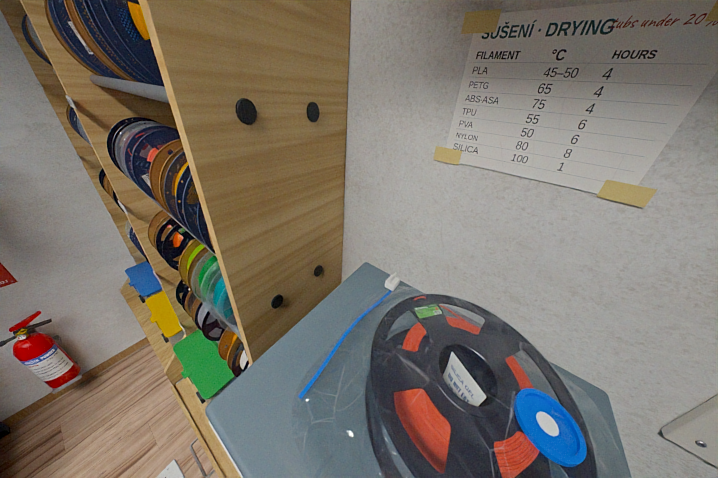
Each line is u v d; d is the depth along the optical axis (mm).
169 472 790
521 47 242
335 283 570
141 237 817
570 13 215
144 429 1276
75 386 1413
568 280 293
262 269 353
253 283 347
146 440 1238
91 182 1204
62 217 1161
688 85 191
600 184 243
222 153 250
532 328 343
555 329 324
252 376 259
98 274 1343
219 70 223
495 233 326
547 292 313
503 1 239
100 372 1497
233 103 243
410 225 408
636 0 192
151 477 1126
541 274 310
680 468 293
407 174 376
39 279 1163
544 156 263
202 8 198
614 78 213
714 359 240
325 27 308
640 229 239
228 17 215
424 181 363
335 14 314
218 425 220
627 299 265
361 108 384
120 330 1524
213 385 898
